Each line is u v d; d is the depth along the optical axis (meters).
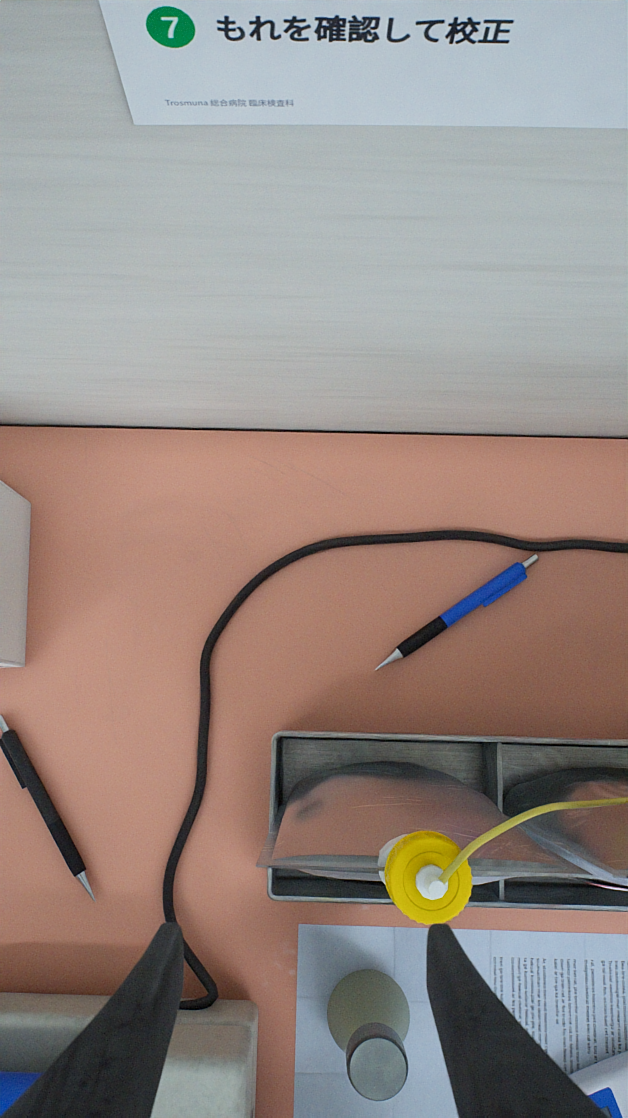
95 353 0.507
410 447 0.624
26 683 0.594
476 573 0.605
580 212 0.354
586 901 0.516
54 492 0.621
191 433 0.628
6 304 0.448
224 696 0.590
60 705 0.590
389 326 0.462
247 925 0.561
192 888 0.566
